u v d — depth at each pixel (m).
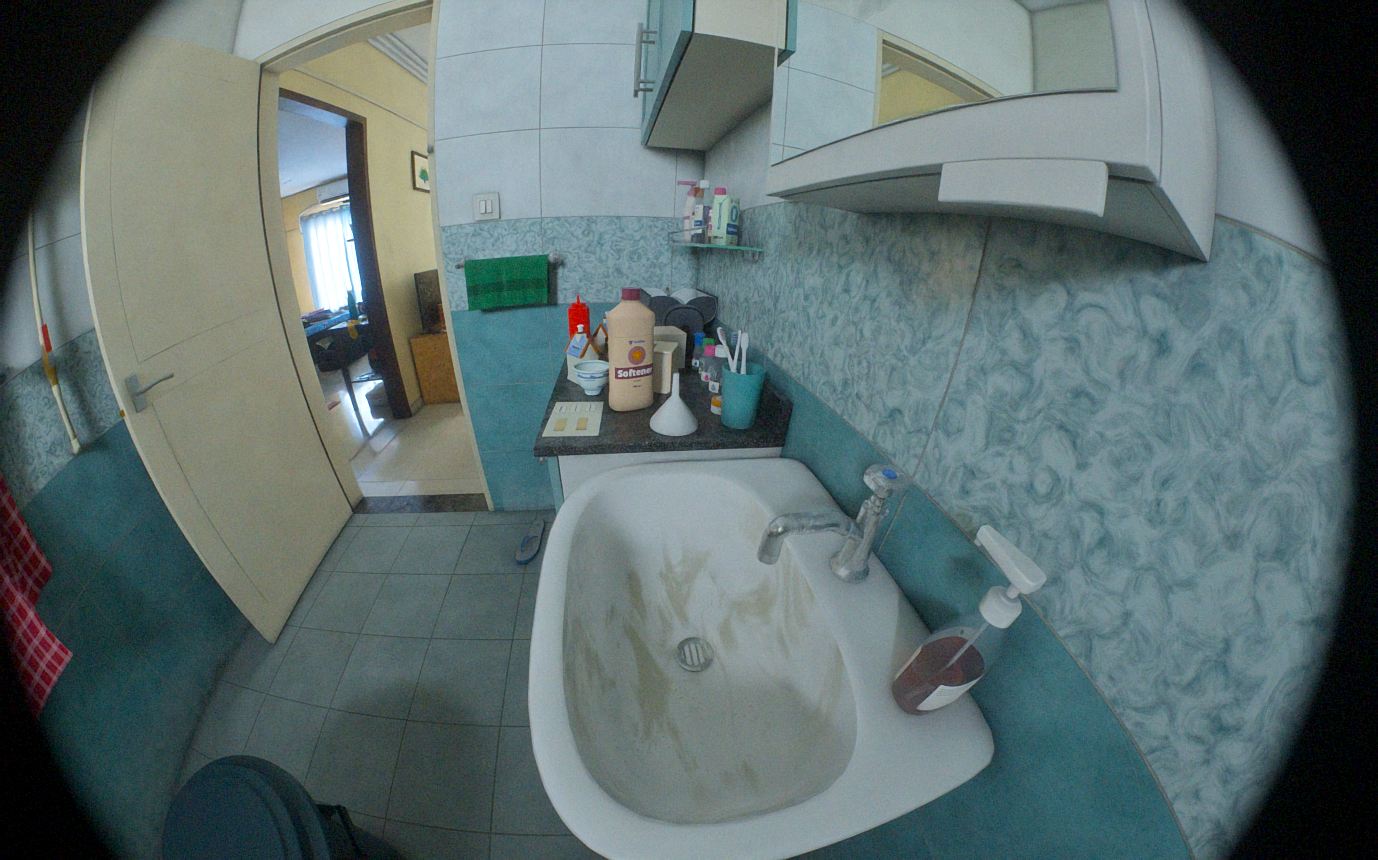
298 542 1.144
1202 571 0.087
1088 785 0.121
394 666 0.972
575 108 0.913
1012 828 0.168
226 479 0.797
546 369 1.373
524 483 1.625
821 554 0.421
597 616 0.474
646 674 0.423
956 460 0.302
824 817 0.191
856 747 0.236
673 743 0.350
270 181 0.813
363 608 1.135
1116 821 0.084
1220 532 0.078
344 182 4.033
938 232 0.285
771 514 0.485
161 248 0.422
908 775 0.207
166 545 0.609
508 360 1.329
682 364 0.982
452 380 2.662
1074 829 0.113
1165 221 0.070
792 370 0.631
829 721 0.301
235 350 0.822
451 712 0.886
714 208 0.705
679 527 0.594
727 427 0.696
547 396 1.431
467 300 1.187
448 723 0.857
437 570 1.345
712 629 0.483
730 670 0.431
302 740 0.677
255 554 0.899
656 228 1.165
